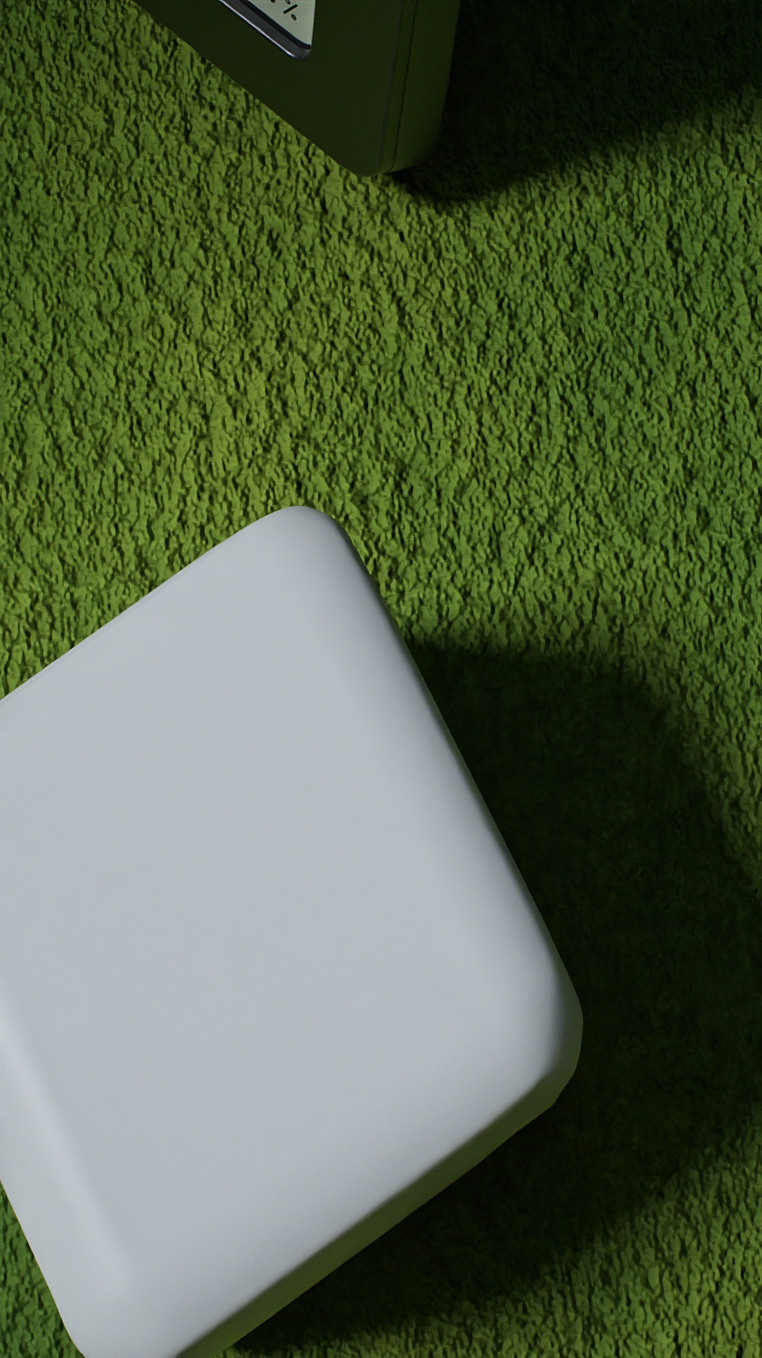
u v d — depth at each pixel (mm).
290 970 330
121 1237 324
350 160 426
